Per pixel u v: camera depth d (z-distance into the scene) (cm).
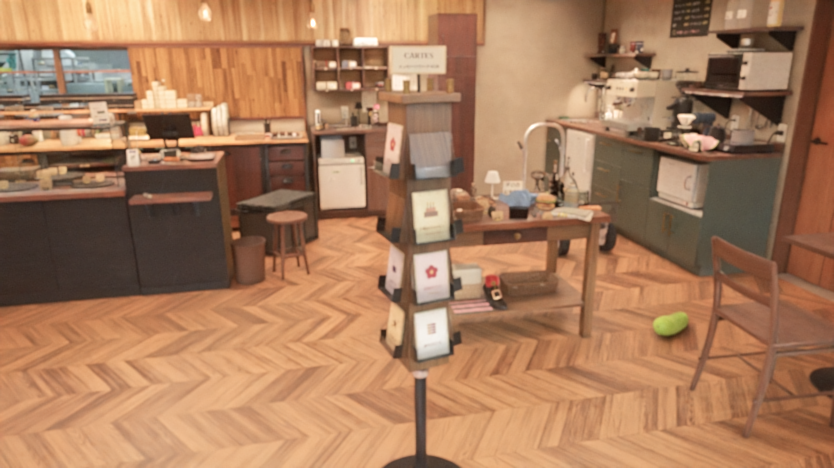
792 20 401.8
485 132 644.1
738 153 416.2
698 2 490.8
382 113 613.6
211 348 327.8
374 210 594.4
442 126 175.0
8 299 383.8
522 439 248.2
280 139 537.8
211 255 404.7
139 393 284.0
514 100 641.2
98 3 528.5
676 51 523.3
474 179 656.6
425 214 178.2
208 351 324.5
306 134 602.4
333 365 309.0
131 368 307.0
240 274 417.7
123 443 247.0
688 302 385.9
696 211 429.4
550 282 341.2
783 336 243.2
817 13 382.5
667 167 454.7
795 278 426.7
